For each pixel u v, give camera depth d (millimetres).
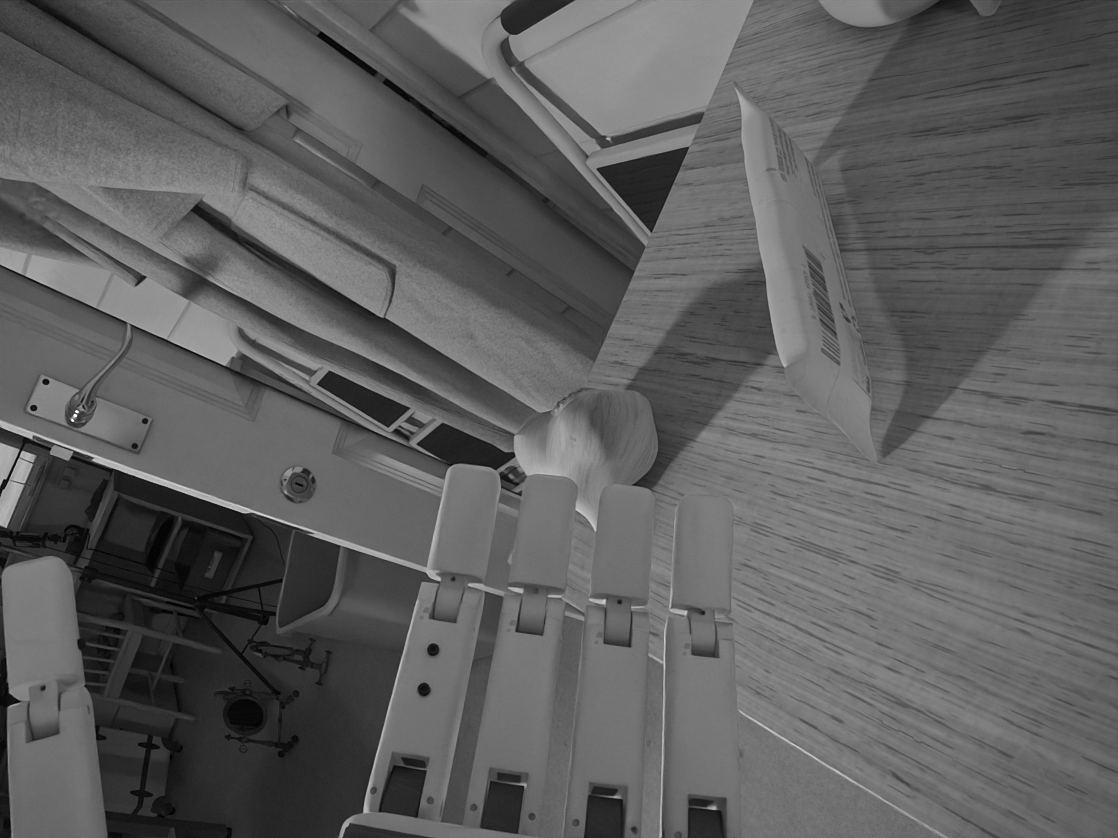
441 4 690
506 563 907
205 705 3101
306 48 824
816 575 227
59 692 126
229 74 600
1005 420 197
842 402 211
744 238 318
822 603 221
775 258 223
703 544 161
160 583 3351
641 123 759
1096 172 199
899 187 259
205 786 2735
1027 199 215
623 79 693
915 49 278
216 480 679
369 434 807
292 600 1486
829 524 230
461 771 1550
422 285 745
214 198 638
